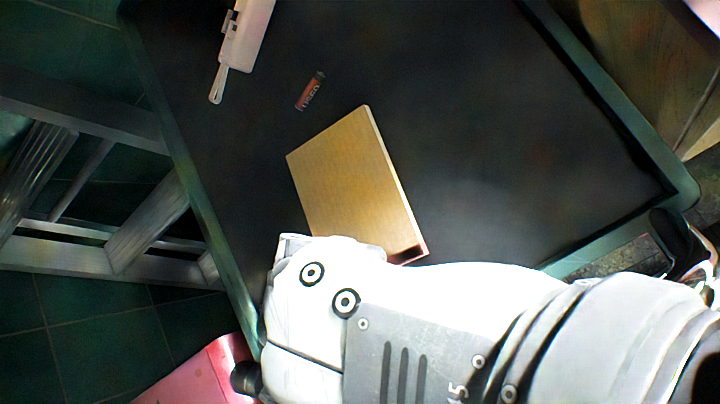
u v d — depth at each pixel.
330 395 0.123
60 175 0.903
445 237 0.381
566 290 0.094
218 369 0.502
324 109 0.452
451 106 0.381
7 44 0.617
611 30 0.512
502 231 0.356
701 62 0.315
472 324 0.103
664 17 0.320
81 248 0.883
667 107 0.529
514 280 0.107
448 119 0.382
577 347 0.077
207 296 1.394
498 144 0.359
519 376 0.083
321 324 0.123
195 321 1.311
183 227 1.375
